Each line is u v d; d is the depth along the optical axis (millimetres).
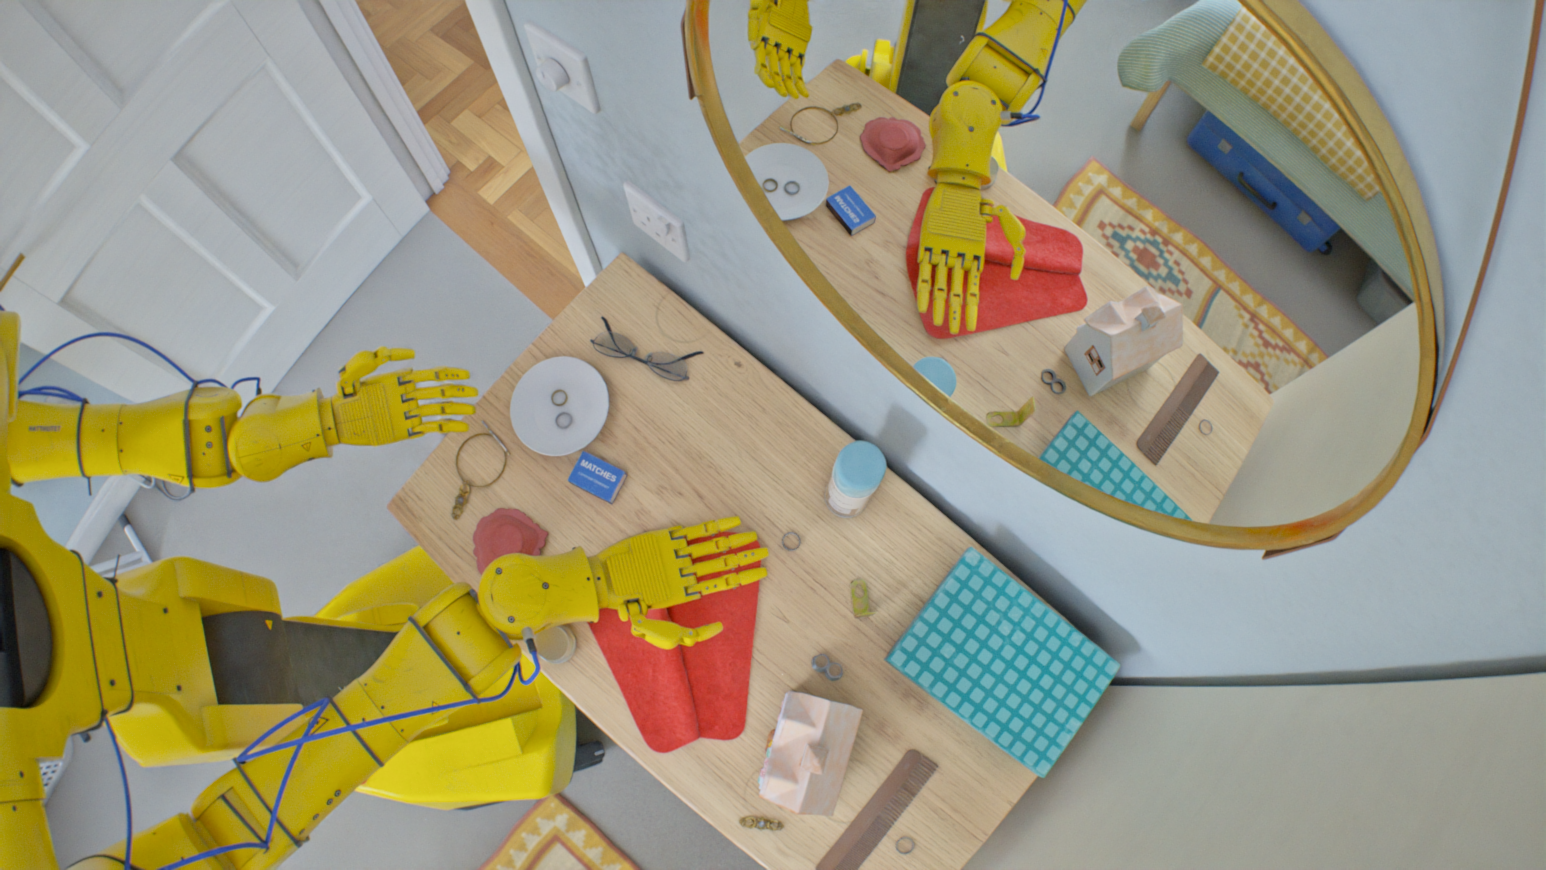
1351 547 413
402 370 824
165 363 1499
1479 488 291
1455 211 214
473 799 1343
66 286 1114
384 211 1898
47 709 372
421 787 1337
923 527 911
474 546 894
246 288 1618
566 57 655
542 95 795
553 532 900
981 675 803
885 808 826
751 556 858
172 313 1444
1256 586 541
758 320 902
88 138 984
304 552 1817
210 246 1431
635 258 1047
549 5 607
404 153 1872
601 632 870
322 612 1417
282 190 1544
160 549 1800
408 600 1429
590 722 1741
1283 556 483
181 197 1276
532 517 904
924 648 810
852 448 777
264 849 546
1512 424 251
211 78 1163
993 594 825
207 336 1590
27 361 1271
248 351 1742
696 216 782
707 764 839
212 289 1522
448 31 2254
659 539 833
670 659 854
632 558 812
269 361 1839
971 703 795
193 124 1193
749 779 835
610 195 911
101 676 453
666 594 815
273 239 1613
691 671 862
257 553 1811
